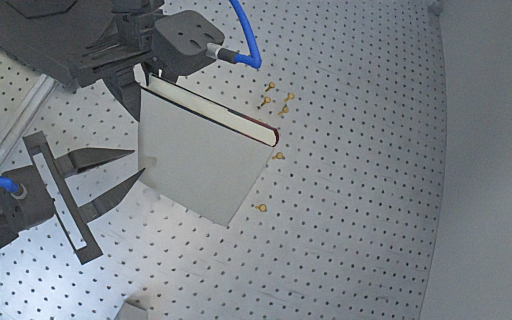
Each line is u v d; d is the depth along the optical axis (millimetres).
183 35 236
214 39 236
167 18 252
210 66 590
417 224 356
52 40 591
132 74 308
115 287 355
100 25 611
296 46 609
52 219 421
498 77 360
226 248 388
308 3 682
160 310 330
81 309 330
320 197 423
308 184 440
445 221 332
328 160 462
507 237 200
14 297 334
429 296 260
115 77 304
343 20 644
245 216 419
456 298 214
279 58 594
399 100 515
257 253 378
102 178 466
